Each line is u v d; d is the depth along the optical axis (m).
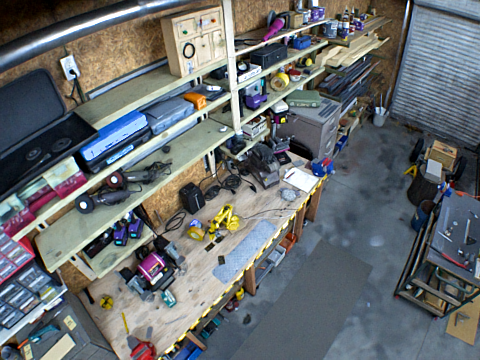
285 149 2.539
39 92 0.994
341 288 2.440
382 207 3.172
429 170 2.853
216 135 1.844
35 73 0.956
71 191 1.061
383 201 3.244
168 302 1.571
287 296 2.428
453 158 3.076
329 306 2.314
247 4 1.840
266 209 2.201
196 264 1.842
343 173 3.676
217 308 2.097
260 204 2.244
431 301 2.035
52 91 1.040
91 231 1.260
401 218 3.016
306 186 2.366
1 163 0.870
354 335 2.076
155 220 2.044
